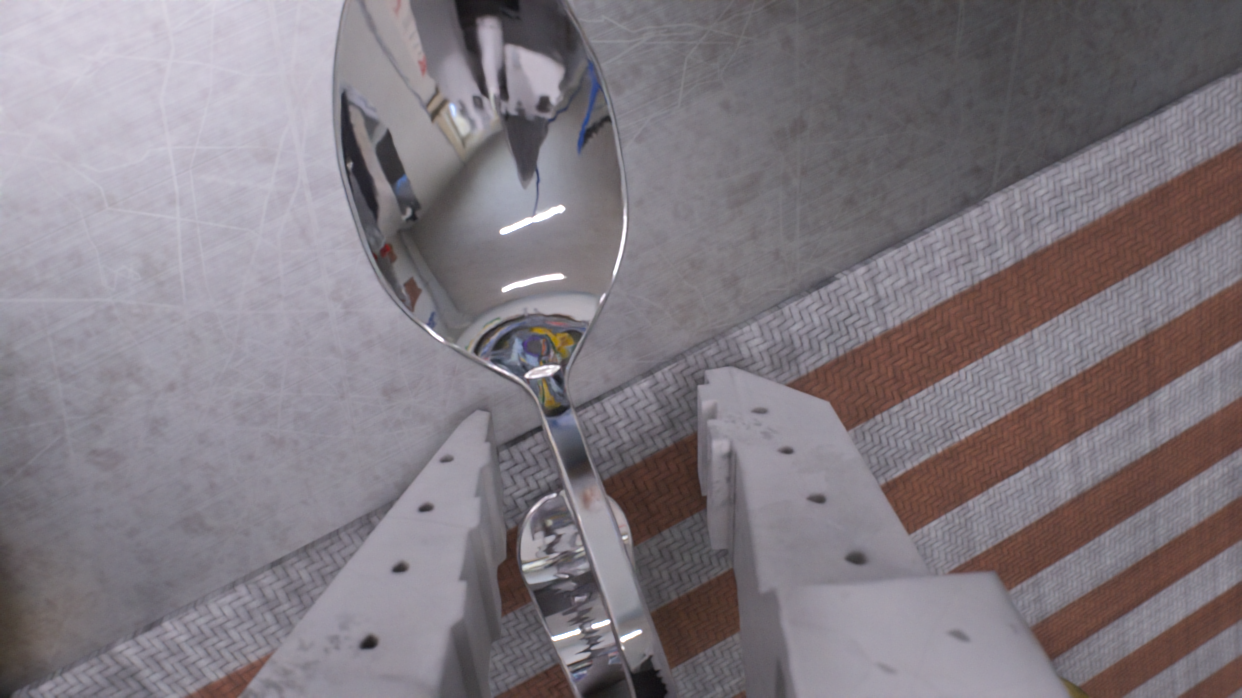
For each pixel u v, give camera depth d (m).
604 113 0.107
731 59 0.117
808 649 0.054
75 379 0.106
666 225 0.124
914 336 0.143
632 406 0.131
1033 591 0.179
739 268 0.130
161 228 0.103
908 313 0.141
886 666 0.052
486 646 0.089
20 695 0.117
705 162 0.122
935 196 0.136
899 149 0.131
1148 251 0.153
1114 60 0.138
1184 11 0.139
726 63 0.117
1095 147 0.140
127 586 0.118
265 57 0.100
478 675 0.077
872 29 0.122
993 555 0.170
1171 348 0.165
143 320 0.106
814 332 0.136
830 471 0.088
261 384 0.114
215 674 0.125
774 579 0.072
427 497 0.090
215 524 0.119
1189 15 0.139
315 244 0.109
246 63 0.099
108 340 0.105
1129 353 0.161
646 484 0.137
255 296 0.109
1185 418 0.174
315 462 0.120
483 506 0.095
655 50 0.114
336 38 0.094
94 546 0.114
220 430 0.114
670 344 0.131
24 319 0.101
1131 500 0.178
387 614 0.073
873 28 0.122
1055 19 0.131
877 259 0.135
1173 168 0.148
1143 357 0.163
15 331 0.102
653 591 0.145
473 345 0.108
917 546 0.162
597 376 0.129
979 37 0.128
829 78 0.123
